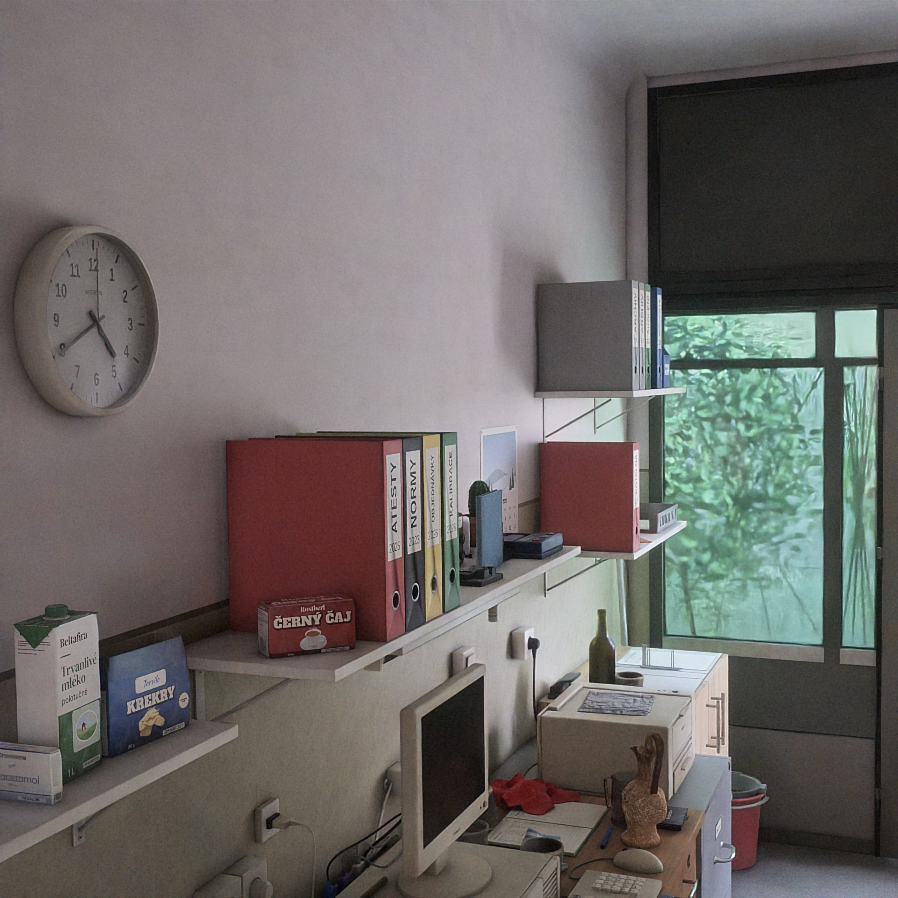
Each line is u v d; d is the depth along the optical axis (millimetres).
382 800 2569
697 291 4480
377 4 2511
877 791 4324
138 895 1774
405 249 2656
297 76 2197
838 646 4375
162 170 1814
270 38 2106
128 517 1744
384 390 2560
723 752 4077
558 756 3037
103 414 1628
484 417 3138
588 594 4118
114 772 1457
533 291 3516
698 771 3198
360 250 2447
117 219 1715
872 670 4335
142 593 1777
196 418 1904
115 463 1715
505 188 3277
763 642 4495
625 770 2973
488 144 3148
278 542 1940
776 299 4368
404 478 1941
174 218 1844
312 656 1793
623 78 4414
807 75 4294
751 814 4256
